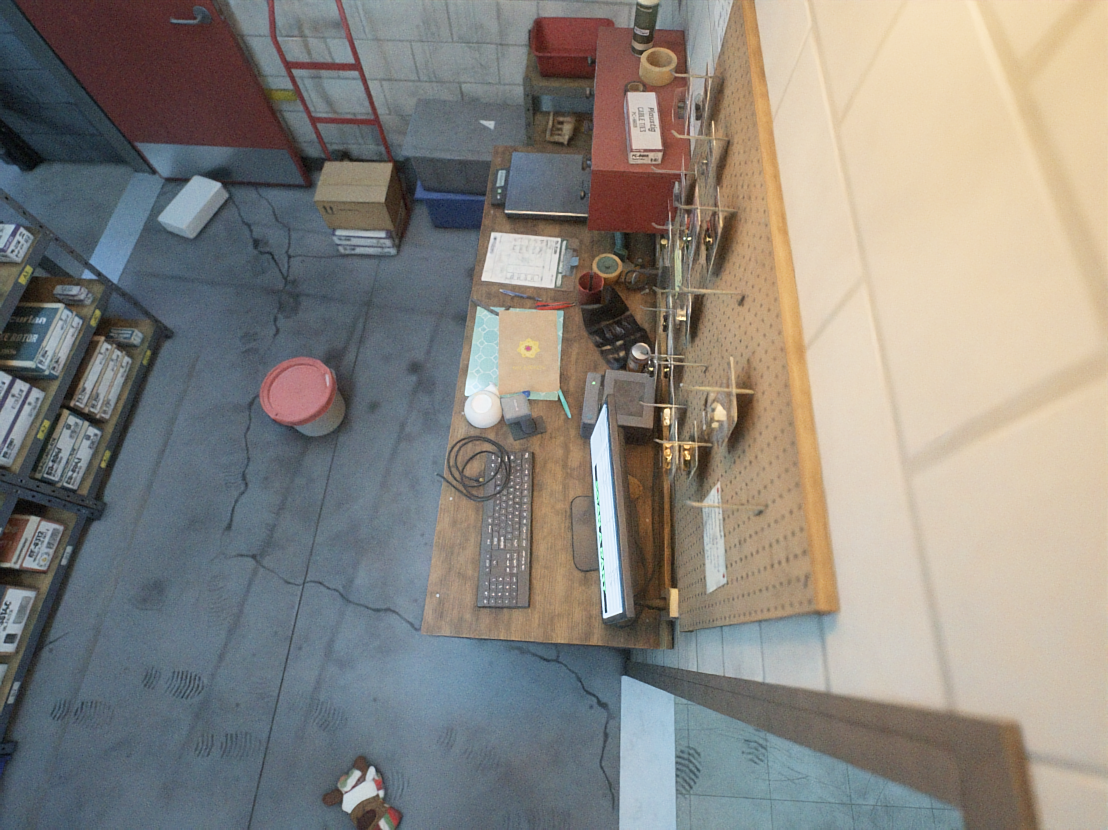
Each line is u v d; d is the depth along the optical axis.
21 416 2.133
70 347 2.308
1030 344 0.347
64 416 2.321
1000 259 0.376
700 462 1.117
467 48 2.601
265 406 2.420
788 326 0.706
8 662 2.131
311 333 2.878
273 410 2.419
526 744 2.142
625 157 1.504
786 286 0.731
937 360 0.437
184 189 3.153
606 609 1.329
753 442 0.797
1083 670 0.298
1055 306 0.330
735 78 0.996
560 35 2.452
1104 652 0.287
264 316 2.919
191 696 2.198
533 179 2.054
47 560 2.267
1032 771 0.326
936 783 0.391
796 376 0.677
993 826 0.337
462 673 2.242
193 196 3.131
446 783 2.088
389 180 2.836
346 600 2.351
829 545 0.595
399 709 2.187
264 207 3.221
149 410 2.697
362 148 3.175
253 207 3.221
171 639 2.282
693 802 2.069
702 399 1.130
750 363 0.830
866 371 0.545
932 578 0.428
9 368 2.171
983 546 0.377
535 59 2.467
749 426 0.819
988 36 0.398
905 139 0.495
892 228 0.510
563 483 1.639
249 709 2.181
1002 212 0.376
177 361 2.807
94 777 2.082
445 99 2.858
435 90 2.813
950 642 0.404
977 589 0.380
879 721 0.465
